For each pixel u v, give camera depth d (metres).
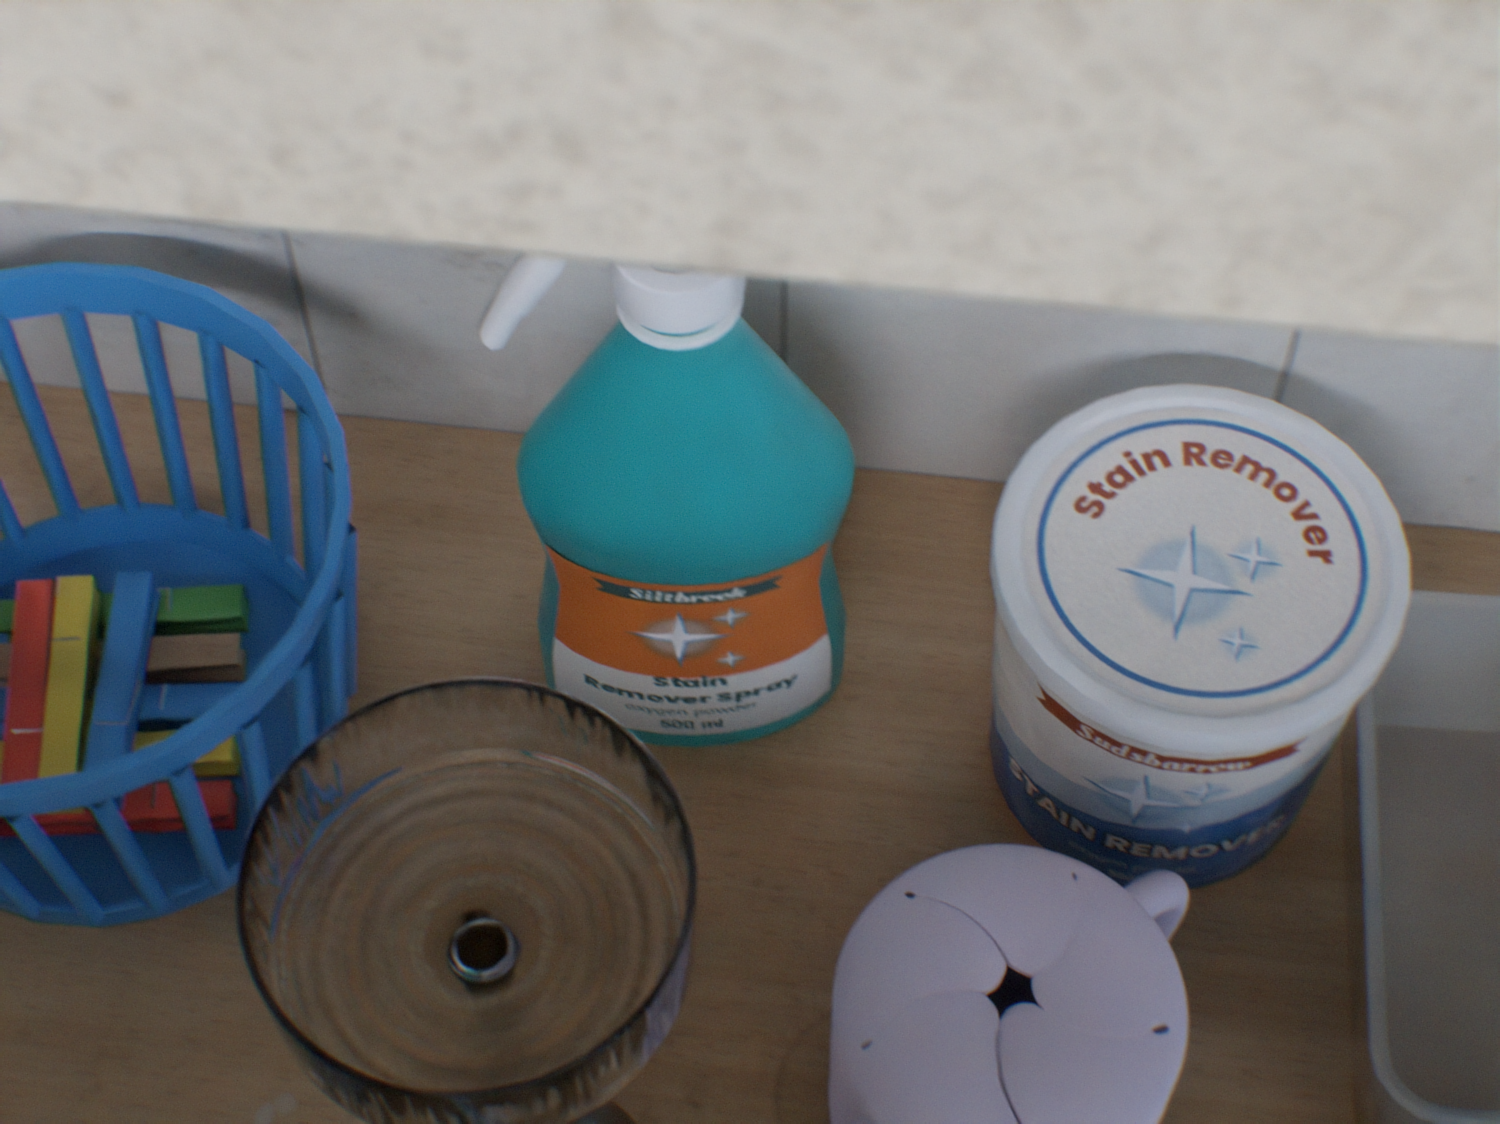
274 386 0.738
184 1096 0.727
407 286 0.787
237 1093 0.727
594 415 0.664
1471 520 0.822
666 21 0.228
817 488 0.687
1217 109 0.229
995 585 0.690
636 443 0.662
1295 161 0.233
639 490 0.673
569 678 0.766
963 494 0.835
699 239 0.253
